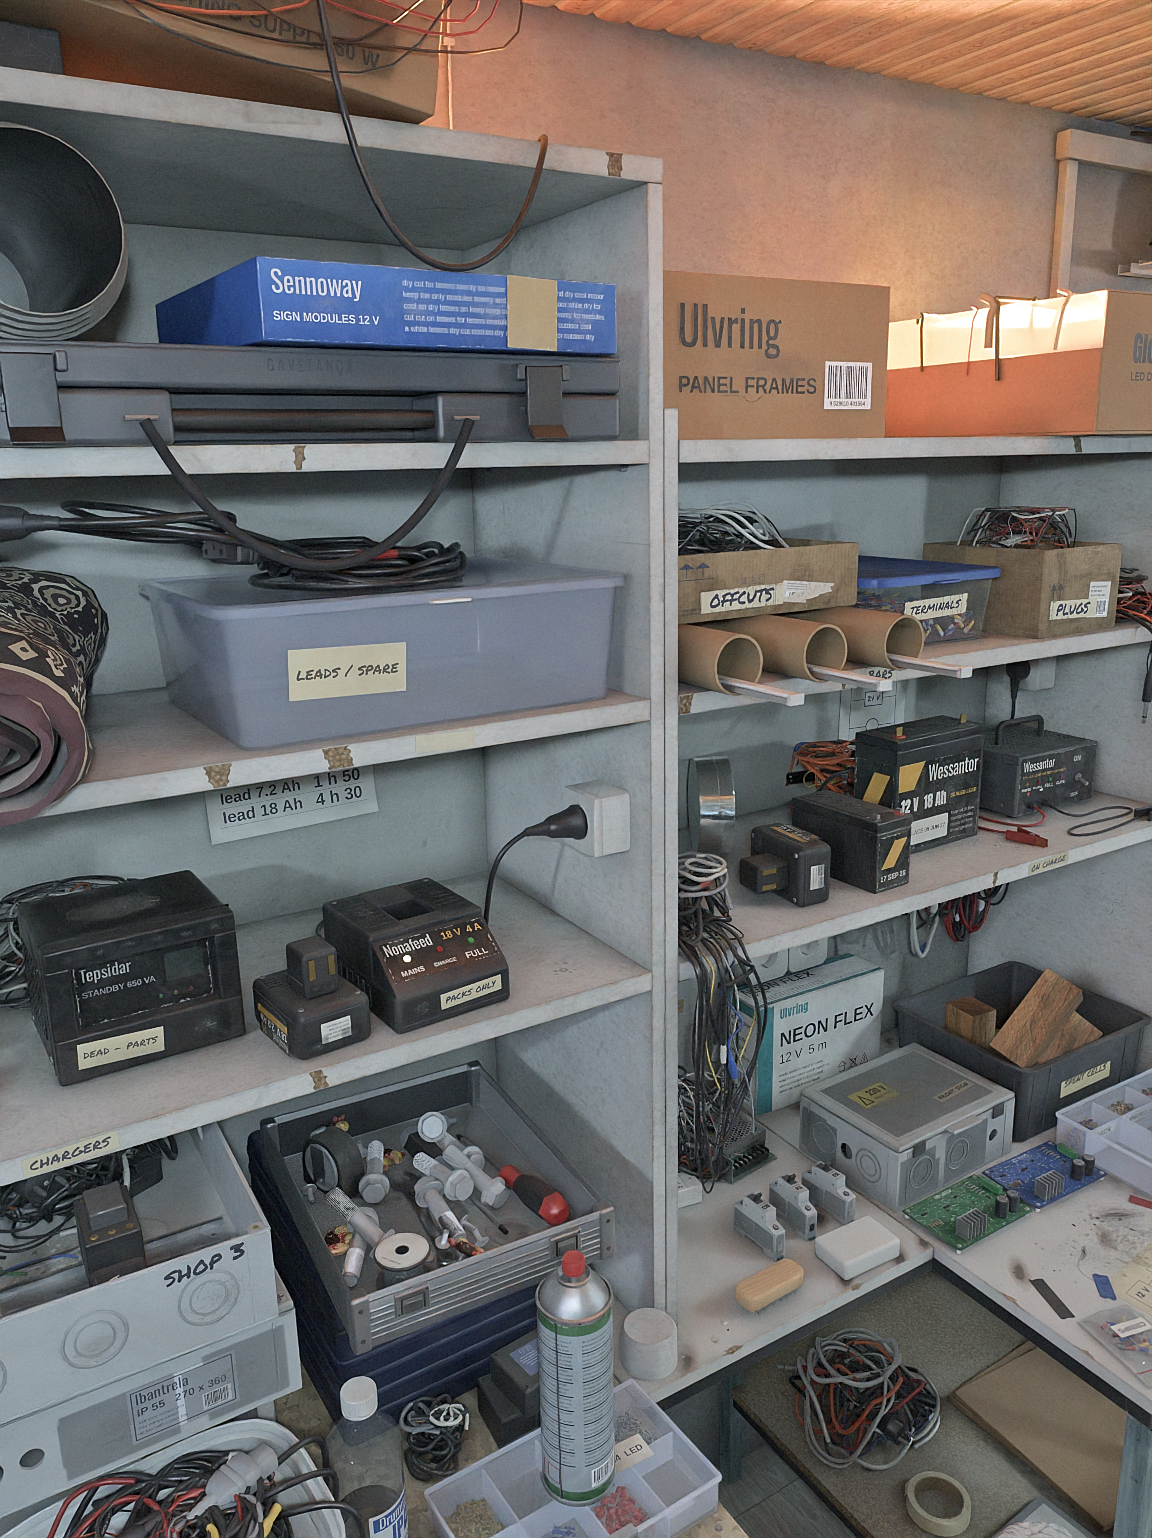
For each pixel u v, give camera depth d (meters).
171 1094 1.032
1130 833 1.686
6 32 0.796
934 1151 1.619
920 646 1.328
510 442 1.045
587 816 1.241
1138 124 1.966
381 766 1.473
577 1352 1.063
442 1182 1.248
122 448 0.877
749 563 1.306
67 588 1.107
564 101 1.428
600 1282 1.087
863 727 1.912
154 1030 1.074
